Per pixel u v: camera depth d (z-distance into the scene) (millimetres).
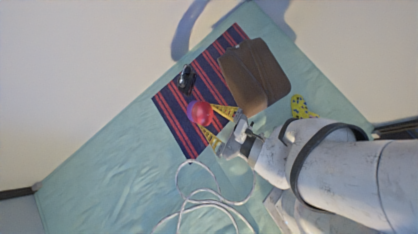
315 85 593
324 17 503
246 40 632
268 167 279
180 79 468
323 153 169
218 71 602
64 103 374
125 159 510
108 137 530
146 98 571
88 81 383
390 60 422
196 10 505
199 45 639
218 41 641
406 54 391
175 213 460
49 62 296
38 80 302
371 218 121
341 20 469
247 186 491
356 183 128
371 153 125
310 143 193
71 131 447
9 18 224
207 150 521
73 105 396
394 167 107
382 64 441
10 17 224
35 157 414
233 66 564
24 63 269
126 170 501
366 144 136
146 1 360
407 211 97
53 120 382
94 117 479
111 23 334
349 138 183
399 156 107
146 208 471
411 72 400
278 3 615
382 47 422
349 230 265
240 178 498
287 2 582
